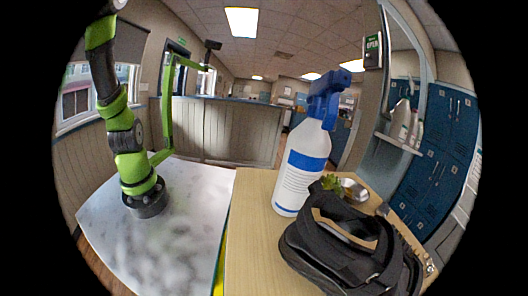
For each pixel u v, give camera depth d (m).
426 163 0.400
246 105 1.599
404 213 0.506
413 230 0.329
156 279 0.065
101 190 0.133
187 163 0.483
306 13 1.082
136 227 0.144
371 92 0.374
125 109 0.126
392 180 0.584
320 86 0.128
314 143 0.144
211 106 1.545
